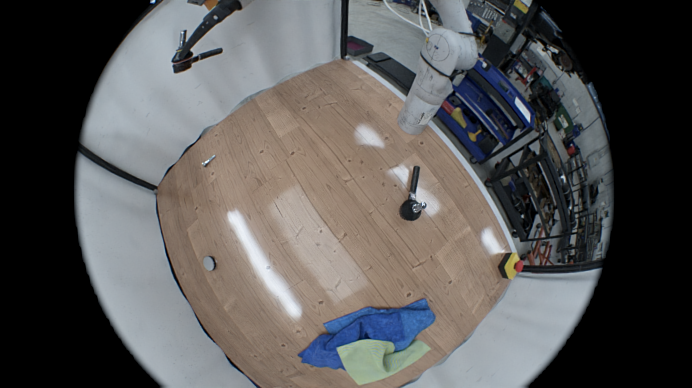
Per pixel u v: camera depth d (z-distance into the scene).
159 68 0.153
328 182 0.423
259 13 0.239
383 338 0.279
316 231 0.390
